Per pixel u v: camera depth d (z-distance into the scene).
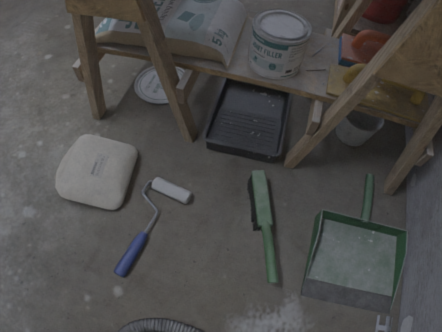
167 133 0.891
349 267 0.727
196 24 0.658
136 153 0.825
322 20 1.215
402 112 0.656
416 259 0.677
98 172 0.749
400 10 0.919
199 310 0.667
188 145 0.875
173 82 0.692
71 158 0.749
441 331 0.498
